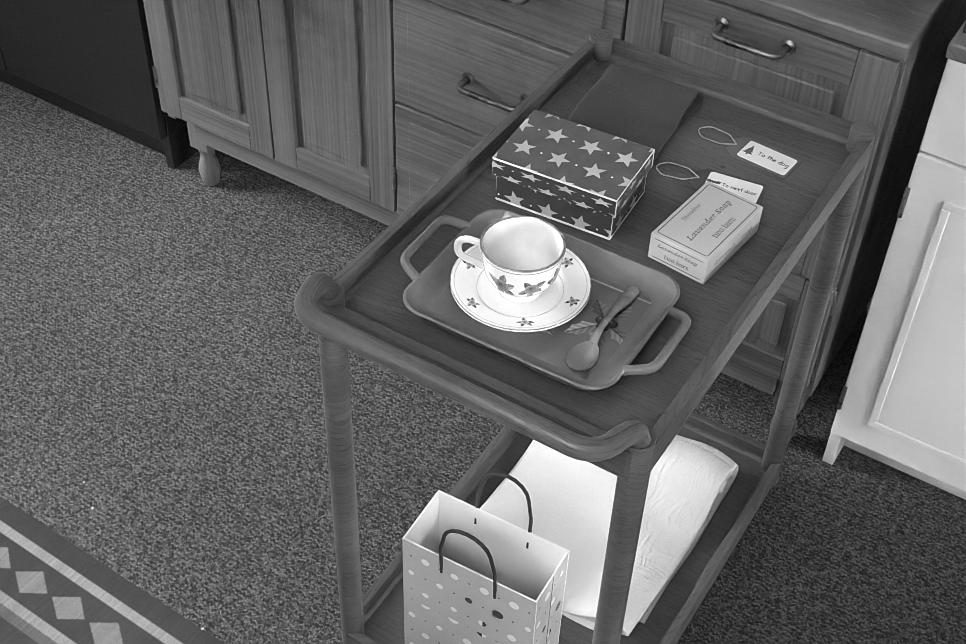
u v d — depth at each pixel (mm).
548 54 1891
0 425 2168
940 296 1832
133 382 2244
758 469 1988
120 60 2506
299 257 2482
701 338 1350
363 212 2360
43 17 2557
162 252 2480
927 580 2008
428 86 2052
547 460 1972
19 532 2012
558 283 1383
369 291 1384
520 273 1303
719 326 1364
